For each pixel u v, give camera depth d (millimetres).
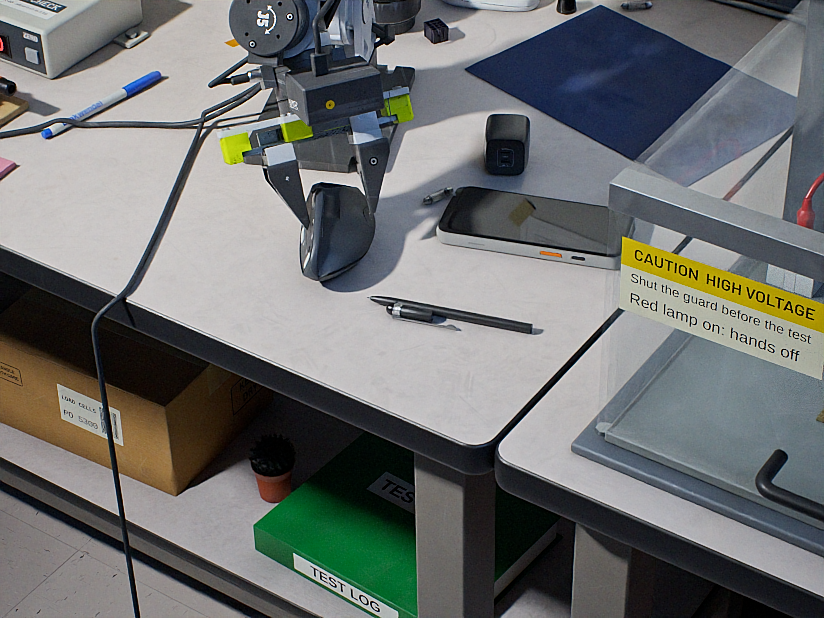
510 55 1863
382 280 1574
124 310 1568
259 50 1487
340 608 2236
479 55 1867
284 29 1480
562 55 1861
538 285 1565
